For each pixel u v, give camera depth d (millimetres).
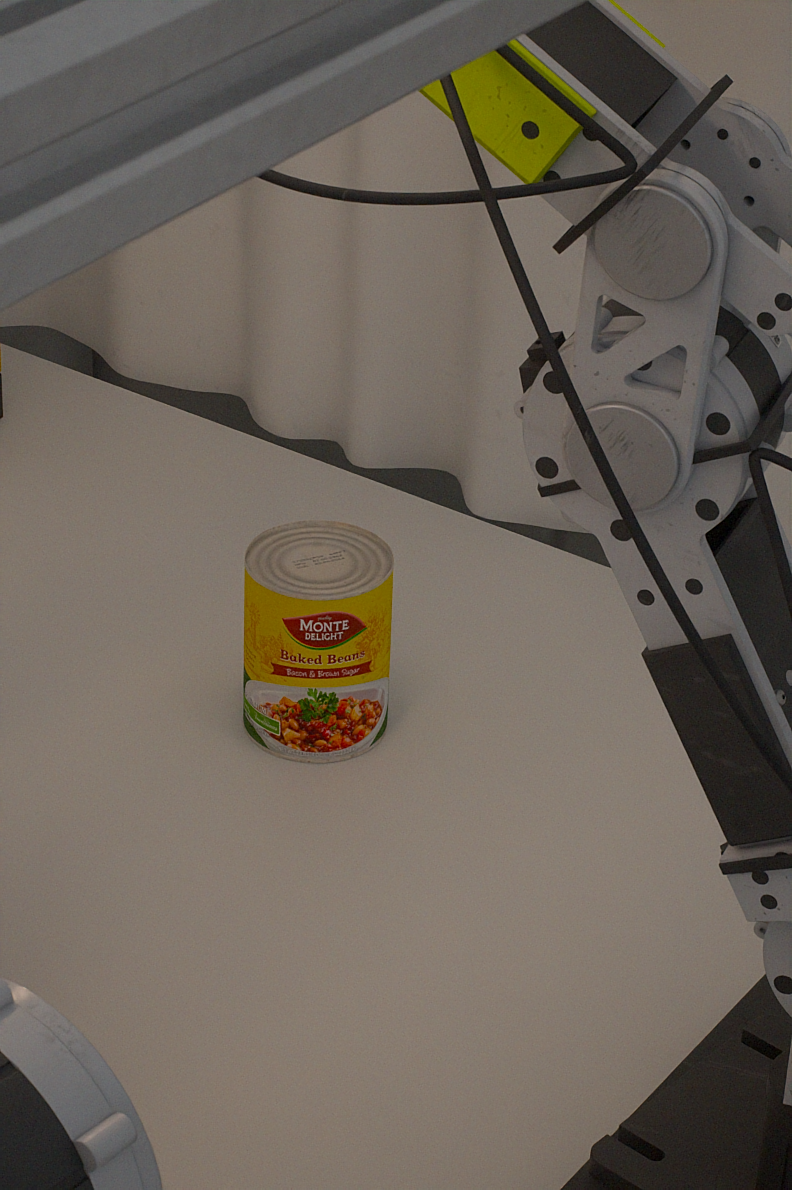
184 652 1636
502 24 441
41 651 1632
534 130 1013
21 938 1421
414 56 423
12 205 366
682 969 1418
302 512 1768
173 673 1618
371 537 1553
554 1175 1295
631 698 1612
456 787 1537
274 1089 1337
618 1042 1371
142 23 370
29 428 1843
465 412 1767
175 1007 1382
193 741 1564
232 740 1566
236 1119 1319
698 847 1500
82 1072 679
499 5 438
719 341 1046
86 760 1547
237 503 1774
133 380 2238
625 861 1488
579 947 1429
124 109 373
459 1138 1313
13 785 1526
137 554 1721
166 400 2228
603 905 1457
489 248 1683
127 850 1483
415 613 1677
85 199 371
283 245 1777
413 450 1811
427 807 1521
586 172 1018
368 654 1528
